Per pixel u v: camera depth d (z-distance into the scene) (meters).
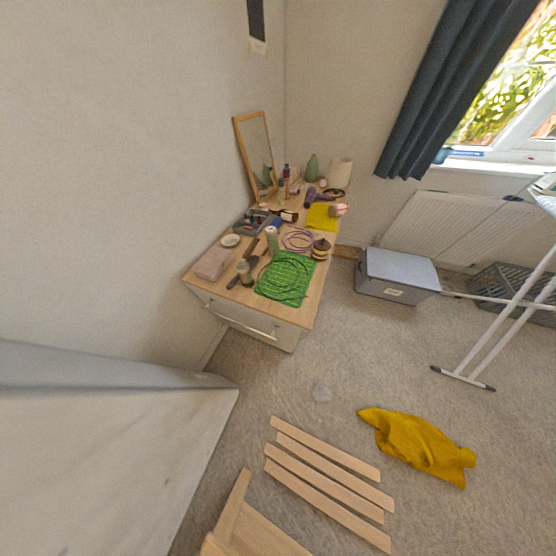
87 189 0.350
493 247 1.150
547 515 0.631
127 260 0.472
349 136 1.056
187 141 0.530
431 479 0.720
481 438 0.792
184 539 0.655
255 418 0.909
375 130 0.982
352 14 0.702
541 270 0.710
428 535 0.625
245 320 0.811
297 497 0.714
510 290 1.056
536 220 0.938
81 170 0.333
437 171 1.014
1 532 0.212
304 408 0.926
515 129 0.858
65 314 0.376
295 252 0.724
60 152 0.300
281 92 0.976
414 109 0.771
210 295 0.680
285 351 1.140
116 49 0.323
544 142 0.857
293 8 0.748
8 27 0.221
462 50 0.600
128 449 0.362
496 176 0.921
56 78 0.270
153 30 0.365
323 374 1.033
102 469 0.317
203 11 0.447
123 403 0.332
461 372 0.983
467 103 0.718
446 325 1.181
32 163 0.275
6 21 0.219
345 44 0.774
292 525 0.665
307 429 0.866
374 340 1.148
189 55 0.451
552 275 1.124
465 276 1.460
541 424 0.806
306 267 0.663
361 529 0.638
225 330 1.240
